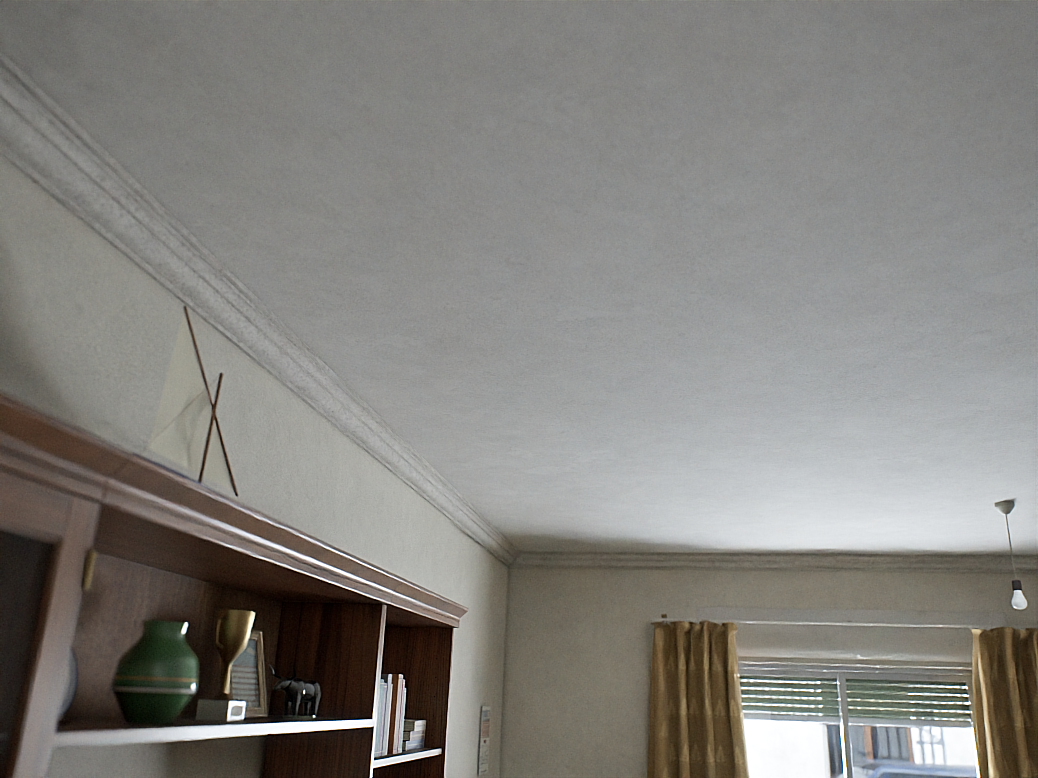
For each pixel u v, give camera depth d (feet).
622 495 13.437
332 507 9.358
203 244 6.304
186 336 5.511
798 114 4.694
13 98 4.651
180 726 4.787
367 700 7.583
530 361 8.256
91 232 5.549
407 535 11.959
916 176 5.197
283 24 4.195
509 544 17.819
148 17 4.182
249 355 7.554
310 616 7.919
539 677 18.199
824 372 8.258
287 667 7.799
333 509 9.384
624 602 18.414
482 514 15.205
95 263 5.581
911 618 17.354
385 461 10.984
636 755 17.385
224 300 6.886
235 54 4.405
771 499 13.339
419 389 9.121
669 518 14.966
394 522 11.417
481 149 5.094
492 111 4.761
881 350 7.709
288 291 6.995
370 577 7.260
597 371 8.443
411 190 5.534
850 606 17.634
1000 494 12.532
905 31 4.096
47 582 3.607
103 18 4.199
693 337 7.583
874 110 4.641
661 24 4.108
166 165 5.365
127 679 4.993
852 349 7.710
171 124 4.972
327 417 9.182
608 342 7.754
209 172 5.421
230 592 7.081
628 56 4.319
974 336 7.355
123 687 4.985
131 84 4.653
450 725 13.976
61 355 5.250
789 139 4.903
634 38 4.201
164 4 4.099
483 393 9.169
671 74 4.431
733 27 4.110
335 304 7.198
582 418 9.859
